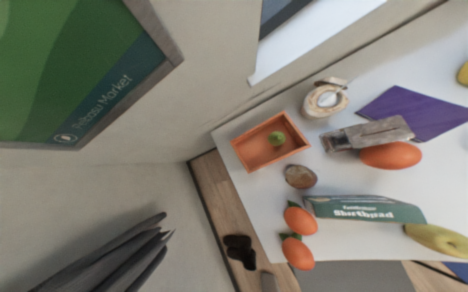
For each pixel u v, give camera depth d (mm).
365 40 510
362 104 506
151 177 925
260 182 637
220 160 1450
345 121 522
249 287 1267
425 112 439
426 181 444
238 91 494
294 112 592
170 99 388
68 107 282
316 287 736
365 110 487
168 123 520
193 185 1439
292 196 580
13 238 370
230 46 297
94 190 580
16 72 200
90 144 450
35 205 423
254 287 1249
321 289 728
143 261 478
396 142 411
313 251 543
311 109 500
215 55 304
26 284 360
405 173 459
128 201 695
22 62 191
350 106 519
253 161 646
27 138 321
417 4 440
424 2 446
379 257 474
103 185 621
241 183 674
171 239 837
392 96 465
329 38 356
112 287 373
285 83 585
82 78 238
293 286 1127
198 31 241
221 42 279
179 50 250
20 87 218
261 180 635
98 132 386
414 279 893
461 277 574
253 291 1251
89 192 560
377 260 649
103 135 430
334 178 526
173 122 528
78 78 235
